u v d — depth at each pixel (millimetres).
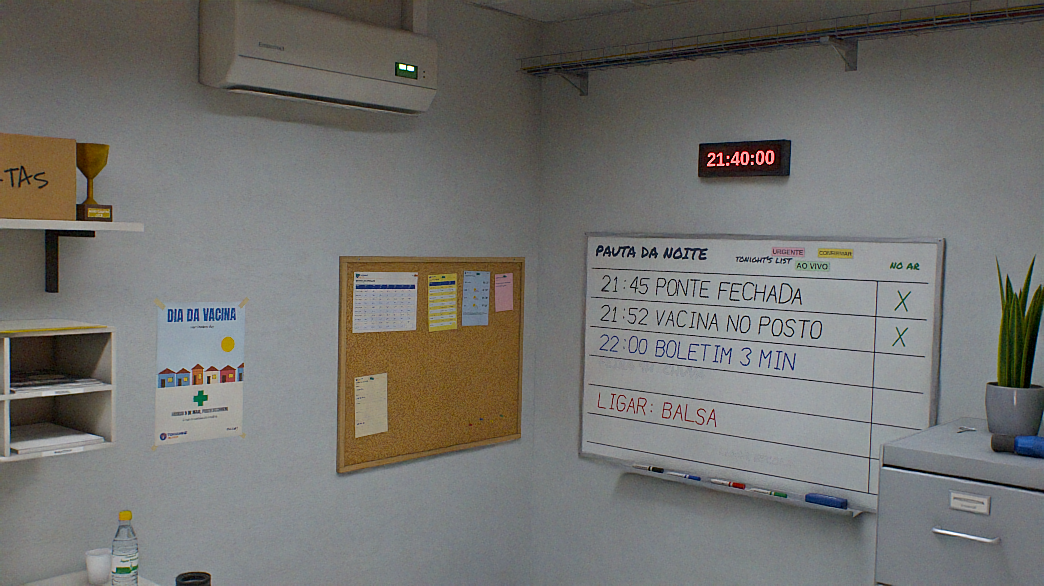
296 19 3075
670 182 3843
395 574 3772
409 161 3714
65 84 2769
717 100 3703
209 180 3110
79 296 2829
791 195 3525
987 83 3098
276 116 3278
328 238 3459
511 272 4140
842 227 3408
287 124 3311
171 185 3017
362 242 3570
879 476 2671
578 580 4180
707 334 3737
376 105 3403
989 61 3092
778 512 3587
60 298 2790
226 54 2958
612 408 4025
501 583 4218
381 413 3658
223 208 3152
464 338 3957
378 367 3637
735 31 3441
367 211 3579
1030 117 3022
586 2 3831
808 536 3516
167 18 2980
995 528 2467
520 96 4144
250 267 3235
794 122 3510
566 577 4221
